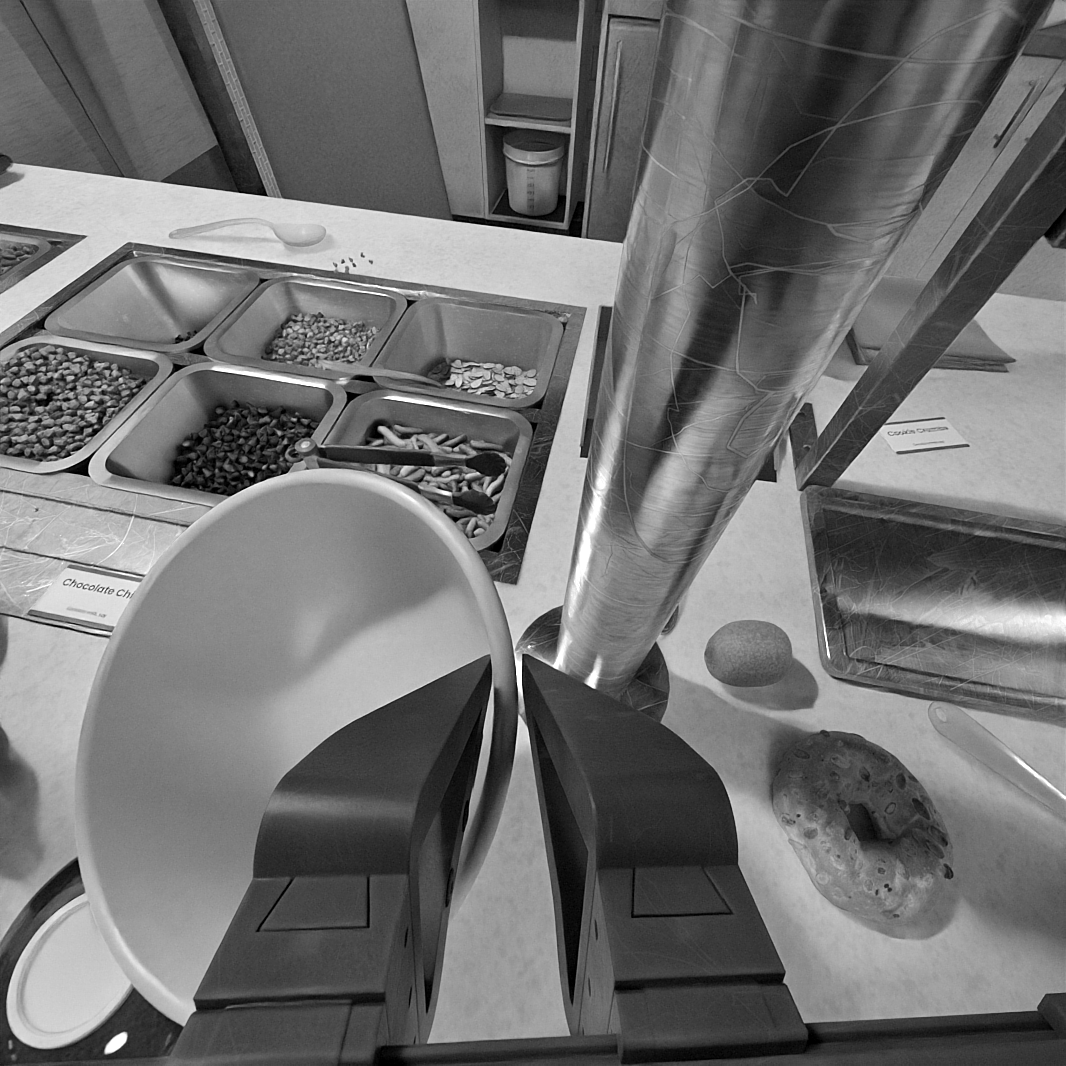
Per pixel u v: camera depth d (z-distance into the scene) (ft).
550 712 0.310
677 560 0.482
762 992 0.171
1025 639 1.107
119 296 1.851
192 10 5.092
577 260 2.001
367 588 0.655
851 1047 0.166
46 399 1.517
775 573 1.194
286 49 3.152
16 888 0.803
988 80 0.192
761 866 0.856
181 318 2.063
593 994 0.209
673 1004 0.166
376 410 1.524
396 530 0.557
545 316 1.772
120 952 0.422
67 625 1.043
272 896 0.191
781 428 0.351
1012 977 0.785
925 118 0.194
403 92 3.679
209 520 0.544
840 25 0.174
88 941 0.651
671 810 0.213
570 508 1.284
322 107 3.422
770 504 1.315
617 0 4.735
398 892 0.195
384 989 0.165
